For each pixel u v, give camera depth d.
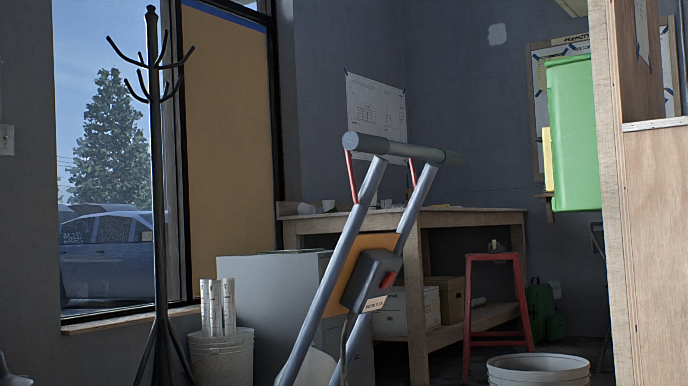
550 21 5.007
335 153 4.597
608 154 1.556
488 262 5.203
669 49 4.580
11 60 2.658
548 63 1.913
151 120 2.723
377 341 4.885
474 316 4.296
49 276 2.722
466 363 3.478
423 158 1.360
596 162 1.837
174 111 3.604
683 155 1.477
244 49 4.146
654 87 2.043
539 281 4.733
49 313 2.711
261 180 4.187
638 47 1.816
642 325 1.511
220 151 3.891
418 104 5.543
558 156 1.892
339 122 4.671
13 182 2.624
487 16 5.258
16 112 2.657
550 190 2.009
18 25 2.695
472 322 4.068
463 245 5.311
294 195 4.259
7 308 2.568
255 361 3.341
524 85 5.094
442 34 5.449
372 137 1.171
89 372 2.845
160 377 2.659
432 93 5.481
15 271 2.604
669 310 1.484
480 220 4.284
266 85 4.305
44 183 2.734
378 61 5.223
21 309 2.614
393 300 3.663
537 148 5.017
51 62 2.805
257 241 4.111
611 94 1.557
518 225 5.011
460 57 5.364
